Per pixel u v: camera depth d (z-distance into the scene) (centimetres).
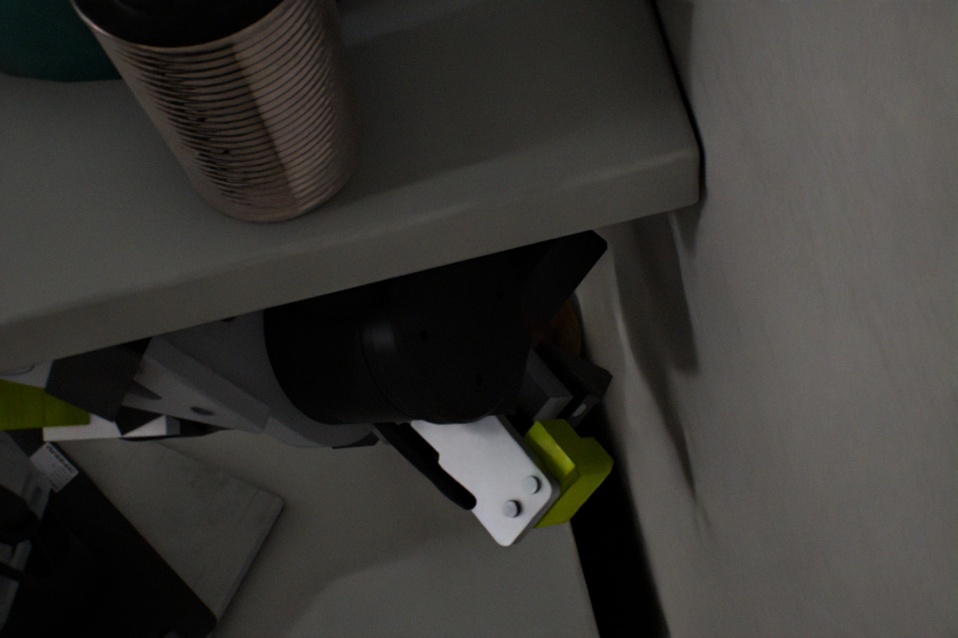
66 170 35.0
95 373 40.5
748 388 35.9
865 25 19.4
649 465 69.8
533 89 34.7
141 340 38.7
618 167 33.6
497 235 34.7
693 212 37.7
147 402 42.3
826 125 22.6
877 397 23.5
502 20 35.5
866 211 21.5
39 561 78.8
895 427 22.9
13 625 78.8
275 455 88.5
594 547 163.1
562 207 34.3
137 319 34.6
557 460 51.3
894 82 18.8
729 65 28.8
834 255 24.1
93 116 35.6
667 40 35.3
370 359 41.5
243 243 33.7
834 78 21.5
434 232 34.1
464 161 34.1
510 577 84.1
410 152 34.3
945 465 20.7
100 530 85.4
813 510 31.3
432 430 53.5
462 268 43.1
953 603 22.0
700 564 57.4
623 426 80.5
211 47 27.8
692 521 56.5
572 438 52.2
